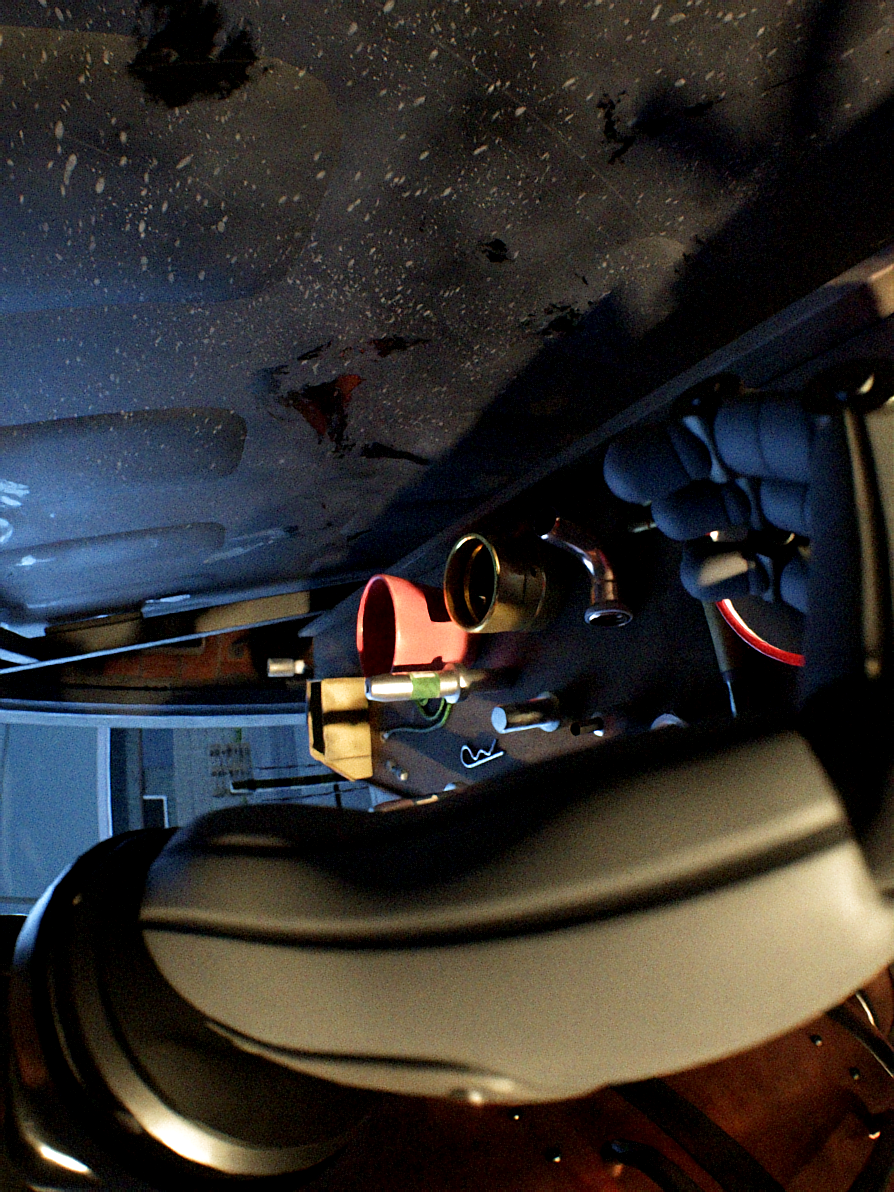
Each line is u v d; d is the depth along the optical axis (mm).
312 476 360
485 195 139
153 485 279
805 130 98
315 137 98
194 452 259
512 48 79
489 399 311
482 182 132
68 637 533
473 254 171
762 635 134
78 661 2188
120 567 417
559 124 109
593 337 249
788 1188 57
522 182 134
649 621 271
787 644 132
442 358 248
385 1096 135
